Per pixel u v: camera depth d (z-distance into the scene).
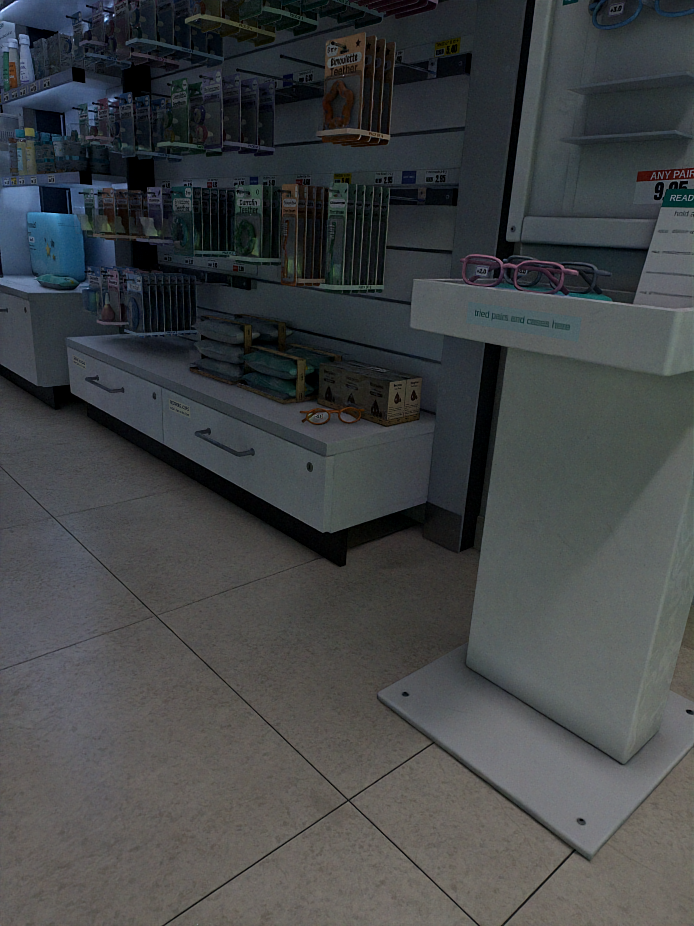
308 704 0.948
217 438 1.517
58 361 2.273
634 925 0.664
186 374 1.710
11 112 3.101
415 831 0.755
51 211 2.766
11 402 2.377
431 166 1.334
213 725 0.898
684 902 0.690
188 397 1.582
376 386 1.339
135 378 1.793
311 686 0.985
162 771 0.818
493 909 0.672
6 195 2.644
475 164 1.217
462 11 1.220
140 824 0.745
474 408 1.319
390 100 1.142
